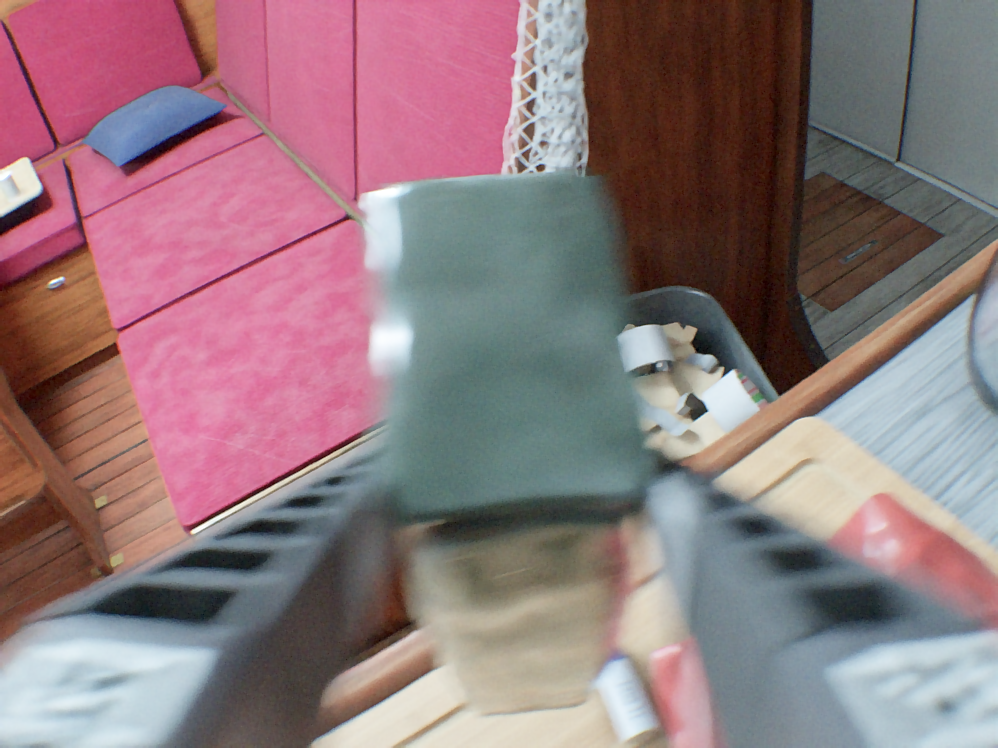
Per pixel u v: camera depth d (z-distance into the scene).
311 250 1.505
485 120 1.064
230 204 1.685
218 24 2.205
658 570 0.123
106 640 0.061
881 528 0.274
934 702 0.051
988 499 0.374
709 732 0.089
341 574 0.102
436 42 1.109
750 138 1.187
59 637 0.060
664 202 1.159
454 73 1.090
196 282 1.505
